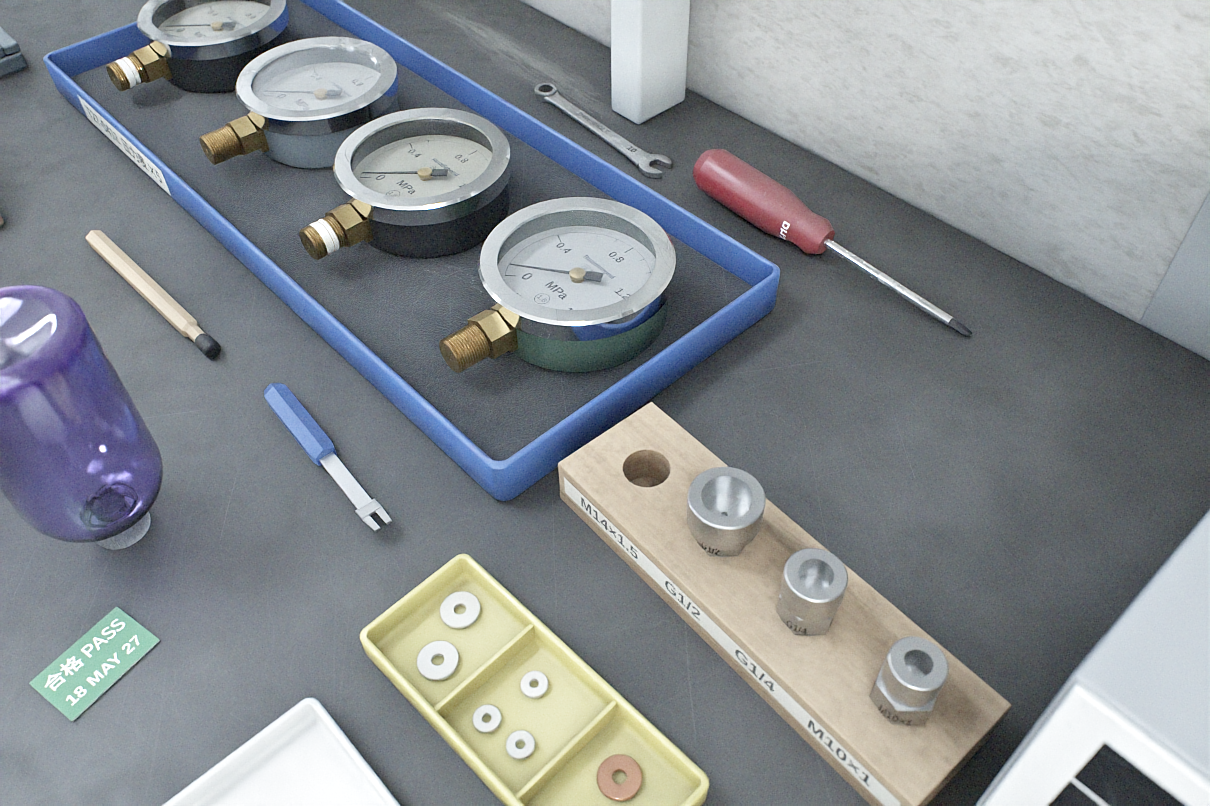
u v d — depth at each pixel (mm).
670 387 533
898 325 563
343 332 522
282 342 560
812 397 526
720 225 627
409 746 400
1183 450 499
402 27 808
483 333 507
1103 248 560
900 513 475
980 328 561
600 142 692
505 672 418
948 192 619
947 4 553
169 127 693
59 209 646
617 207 555
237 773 389
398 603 427
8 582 455
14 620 441
